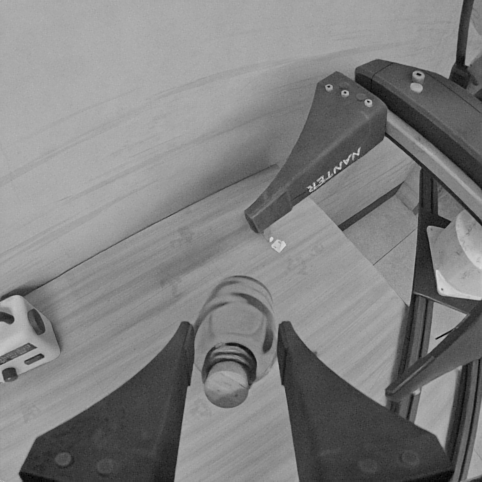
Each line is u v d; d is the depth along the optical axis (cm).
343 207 118.2
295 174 13.4
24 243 39.9
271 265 51.3
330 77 14.4
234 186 58.5
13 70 23.2
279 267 51.3
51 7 21.0
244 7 32.9
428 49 64.9
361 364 44.5
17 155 30.2
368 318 48.2
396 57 60.1
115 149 39.0
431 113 11.9
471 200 12.0
